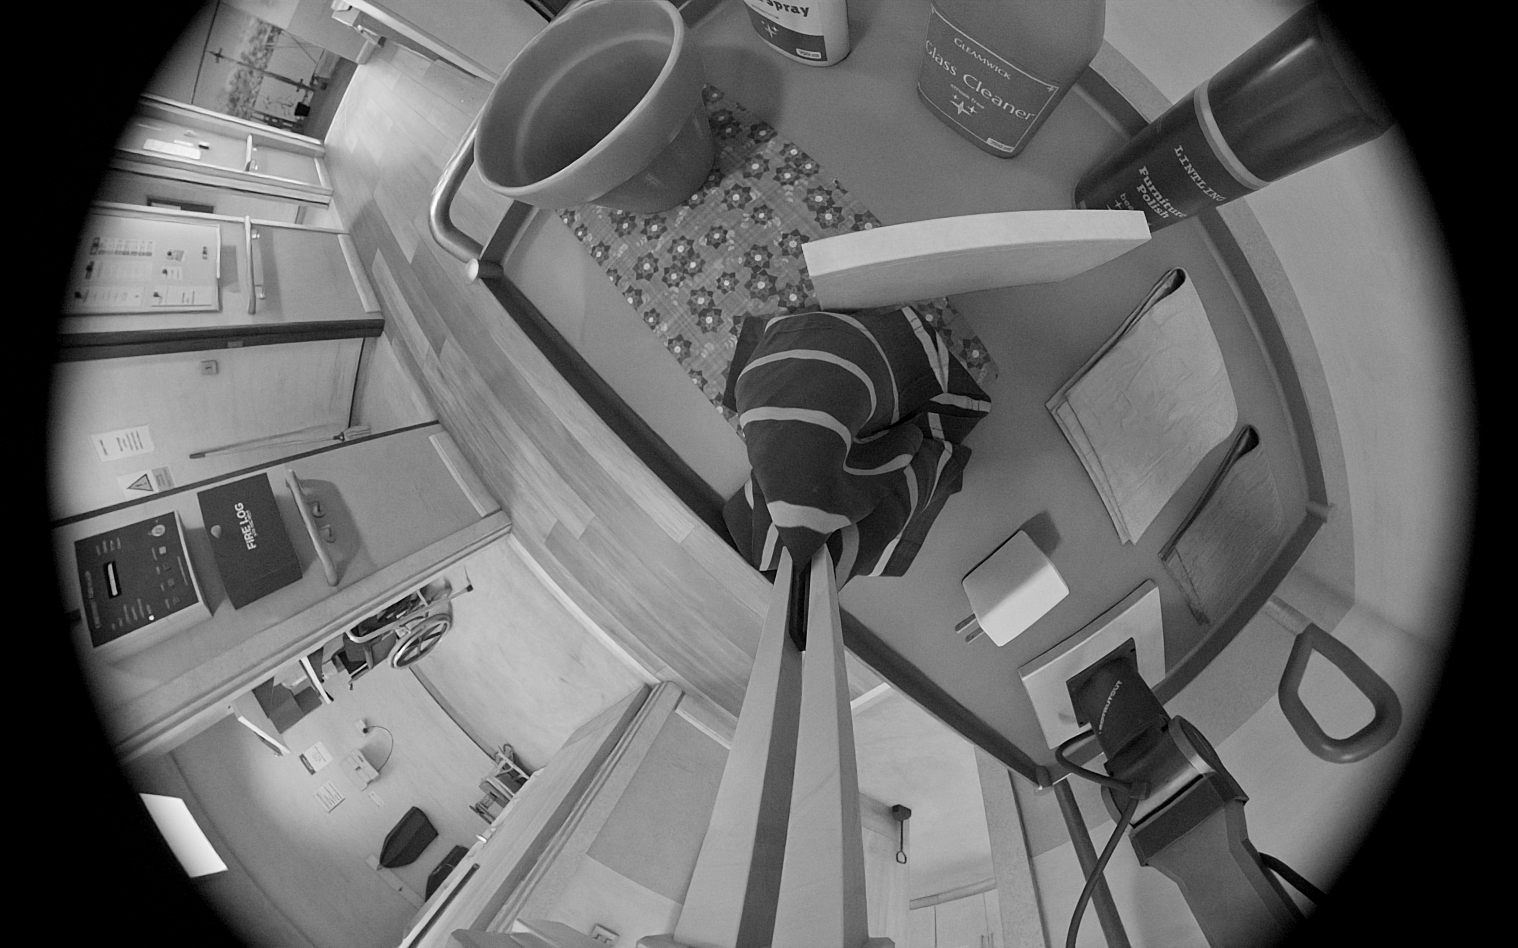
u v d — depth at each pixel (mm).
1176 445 193
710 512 284
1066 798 331
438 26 464
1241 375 164
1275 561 167
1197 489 198
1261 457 151
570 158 207
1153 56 103
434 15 421
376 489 1071
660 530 1376
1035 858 335
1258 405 161
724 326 265
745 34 203
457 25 509
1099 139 162
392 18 332
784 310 254
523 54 123
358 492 987
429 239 1386
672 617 1457
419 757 1866
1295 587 230
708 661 1473
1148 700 167
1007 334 224
